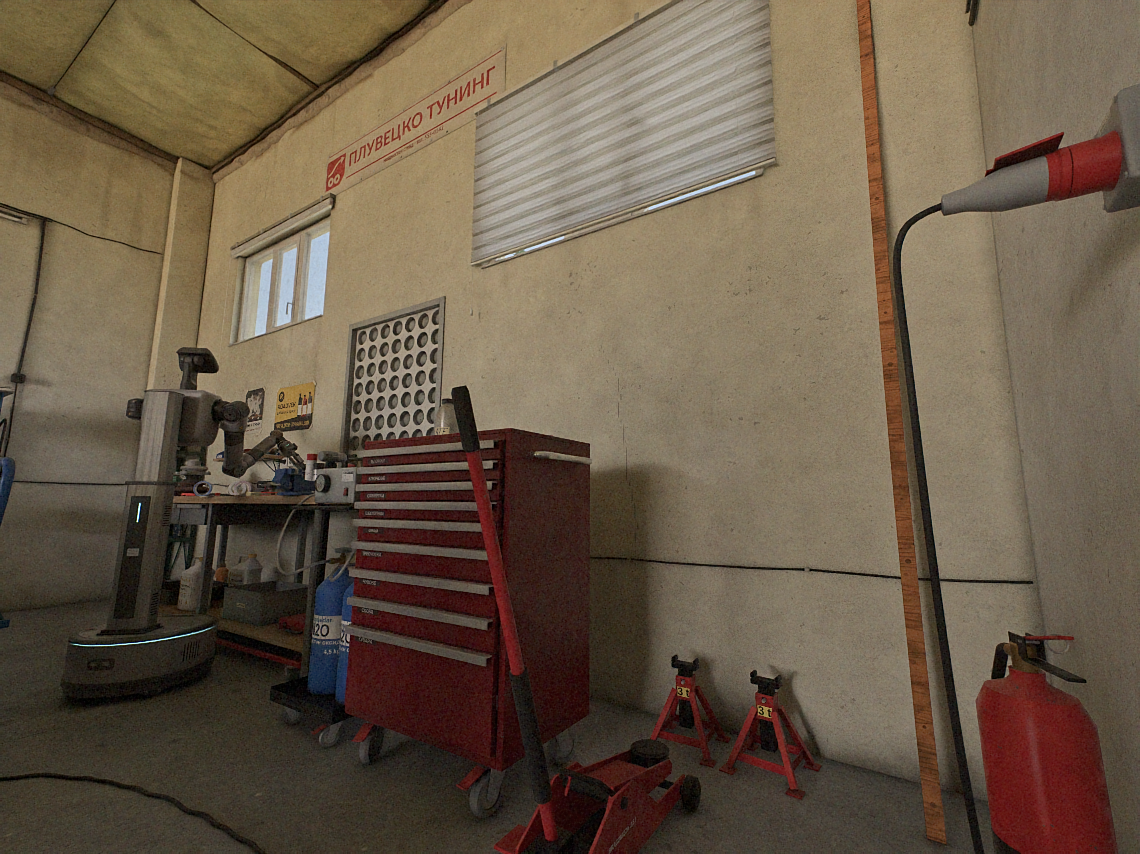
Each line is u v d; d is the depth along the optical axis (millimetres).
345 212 3833
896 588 1669
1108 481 895
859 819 1389
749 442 1983
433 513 1557
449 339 3017
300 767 1627
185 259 4977
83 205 4497
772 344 1984
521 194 2790
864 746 1663
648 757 1427
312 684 1957
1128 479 815
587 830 1167
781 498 1893
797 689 1786
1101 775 760
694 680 1831
